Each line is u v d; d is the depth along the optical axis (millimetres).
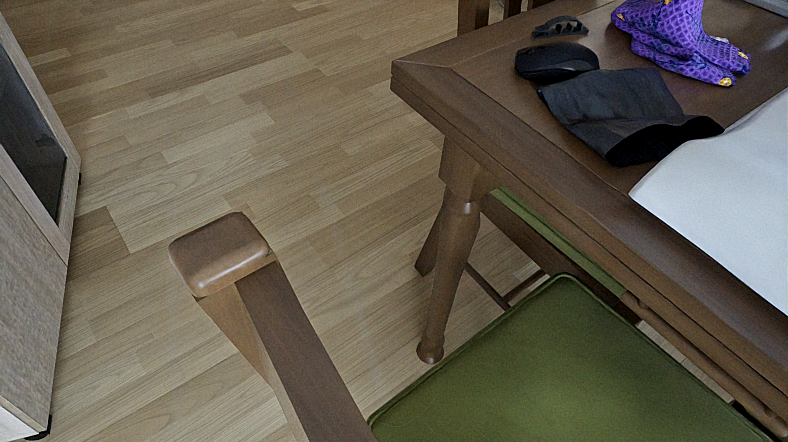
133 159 1574
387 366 1174
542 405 650
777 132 528
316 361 196
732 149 483
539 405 649
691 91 615
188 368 1148
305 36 2090
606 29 703
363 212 1478
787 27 733
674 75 636
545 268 911
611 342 711
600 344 707
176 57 1946
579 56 588
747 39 705
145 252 1349
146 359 1156
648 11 654
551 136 546
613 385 664
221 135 1667
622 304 804
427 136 1715
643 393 659
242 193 1504
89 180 1508
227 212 1453
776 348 392
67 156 1380
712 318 413
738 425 645
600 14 731
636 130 499
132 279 1293
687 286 426
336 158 1622
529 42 671
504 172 546
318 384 189
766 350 390
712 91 617
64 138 1374
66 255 1237
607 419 640
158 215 1433
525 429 629
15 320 951
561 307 745
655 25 650
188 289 214
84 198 1461
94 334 1190
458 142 590
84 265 1313
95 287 1272
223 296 223
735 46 690
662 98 581
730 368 420
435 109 598
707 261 445
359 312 1263
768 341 396
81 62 1894
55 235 1197
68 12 2121
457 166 727
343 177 1568
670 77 633
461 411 635
